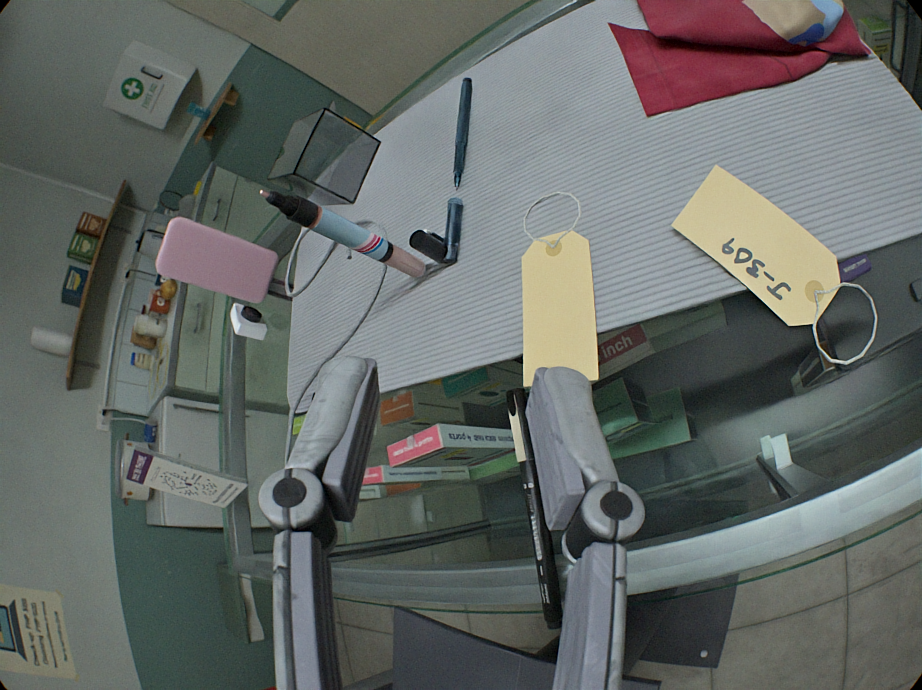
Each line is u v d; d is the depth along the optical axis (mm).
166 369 1324
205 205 1672
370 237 248
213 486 416
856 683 389
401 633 435
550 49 274
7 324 1051
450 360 273
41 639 683
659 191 201
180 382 1349
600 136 232
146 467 362
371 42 1349
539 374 95
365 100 1630
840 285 130
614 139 225
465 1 1227
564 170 245
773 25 132
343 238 234
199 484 408
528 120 273
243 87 1421
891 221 110
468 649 374
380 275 333
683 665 744
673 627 804
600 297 215
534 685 316
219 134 1616
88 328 1450
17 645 558
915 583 389
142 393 1611
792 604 628
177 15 960
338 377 87
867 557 526
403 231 334
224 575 1454
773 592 675
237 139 1682
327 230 224
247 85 1418
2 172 1032
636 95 218
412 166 349
